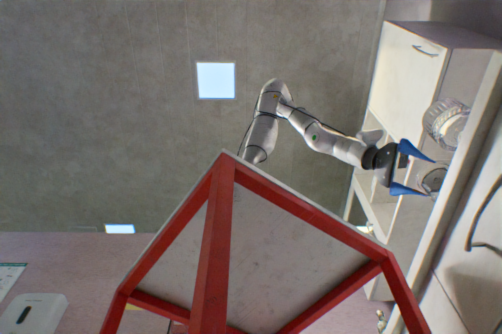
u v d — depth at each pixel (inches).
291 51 93.42
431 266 27.85
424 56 47.17
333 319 69.04
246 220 27.01
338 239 26.85
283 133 106.96
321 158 112.15
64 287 74.73
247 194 25.62
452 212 25.01
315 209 26.11
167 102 100.84
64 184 116.00
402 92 53.96
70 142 107.33
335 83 98.51
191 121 104.20
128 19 88.29
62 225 126.00
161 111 102.26
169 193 118.76
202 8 87.18
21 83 96.81
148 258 27.63
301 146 109.58
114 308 28.57
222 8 87.26
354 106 102.46
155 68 95.27
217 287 14.17
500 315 20.12
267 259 29.46
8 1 85.37
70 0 85.55
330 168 114.33
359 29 90.56
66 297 72.51
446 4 59.83
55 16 87.48
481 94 20.83
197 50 92.85
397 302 25.11
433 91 44.90
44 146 107.94
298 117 42.78
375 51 92.71
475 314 22.36
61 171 113.23
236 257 29.26
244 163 24.30
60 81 96.72
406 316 23.90
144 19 88.33
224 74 96.24
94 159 110.85
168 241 26.63
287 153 110.89
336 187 118.65
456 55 42.12
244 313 33.61
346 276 30.90
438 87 44.42
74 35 90.10
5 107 100.63
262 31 90.48
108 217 124.22
